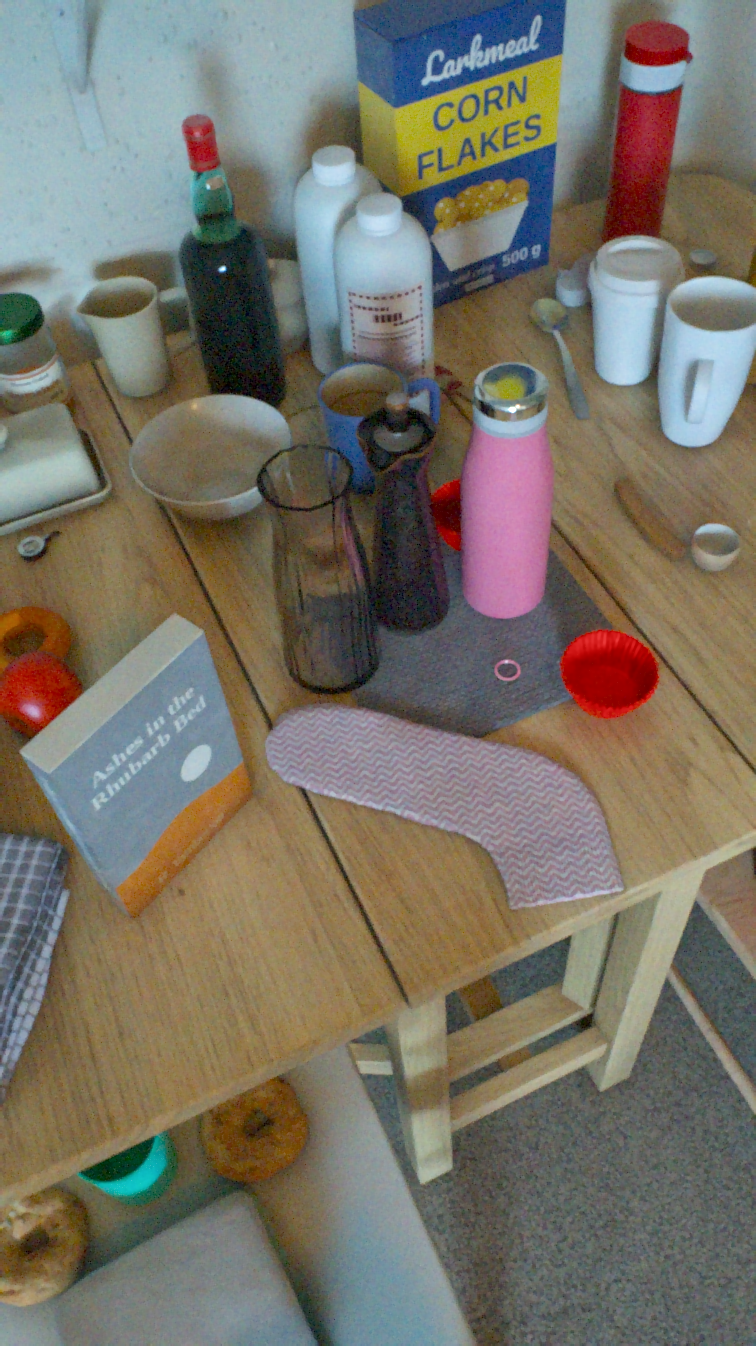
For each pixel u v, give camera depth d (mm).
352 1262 892
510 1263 1281
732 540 940
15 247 1099
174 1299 834
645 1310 1243
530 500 813
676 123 1143
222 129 1102
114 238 1135
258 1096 955
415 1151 1221
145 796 712
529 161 1130
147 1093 701
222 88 1073
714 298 983
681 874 777
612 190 1204
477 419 779
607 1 1180
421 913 764
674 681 872
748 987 1463
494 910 762
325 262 1025
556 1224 1303
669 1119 1367
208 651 692
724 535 944
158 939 766
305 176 1005
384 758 836
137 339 1082
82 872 803
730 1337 1221
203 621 945
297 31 1065
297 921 767
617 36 1215
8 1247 894
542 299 1186
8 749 877
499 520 825
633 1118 1371
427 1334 857
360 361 1013
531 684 877
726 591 927
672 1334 1227
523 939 747
